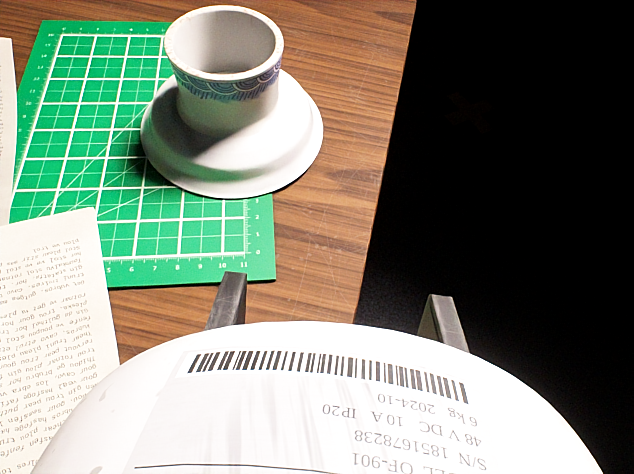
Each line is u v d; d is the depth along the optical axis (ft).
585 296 3.854
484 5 5.940
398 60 1.308
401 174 4.374
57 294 0.862
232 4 1.380
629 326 3.743
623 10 6.142
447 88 5.057
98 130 1.076
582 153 4.711
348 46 1.322
